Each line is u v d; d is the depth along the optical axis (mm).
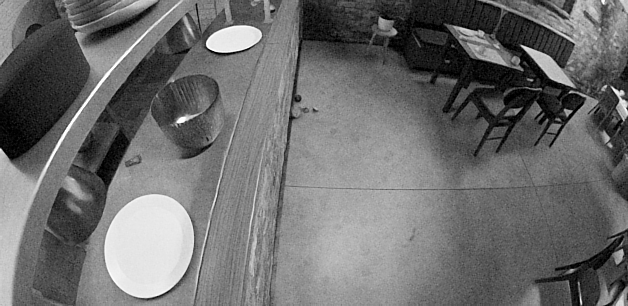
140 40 331
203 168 778
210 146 836
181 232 629
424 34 2568
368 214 1689
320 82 2584
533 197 1766
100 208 334
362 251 1521
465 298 1287
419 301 1302
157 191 711
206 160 798
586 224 1516
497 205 1728
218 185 744
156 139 844
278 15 1543
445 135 2195
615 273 1004
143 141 835
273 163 1428
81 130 229
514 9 2428
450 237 1573
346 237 1580
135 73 2645
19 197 138
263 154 829
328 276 1414
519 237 1535
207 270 578
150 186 720
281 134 1709
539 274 1309
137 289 502
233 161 802
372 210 1709
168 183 733
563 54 2577
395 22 2899
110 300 471
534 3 2247
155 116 721
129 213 641
